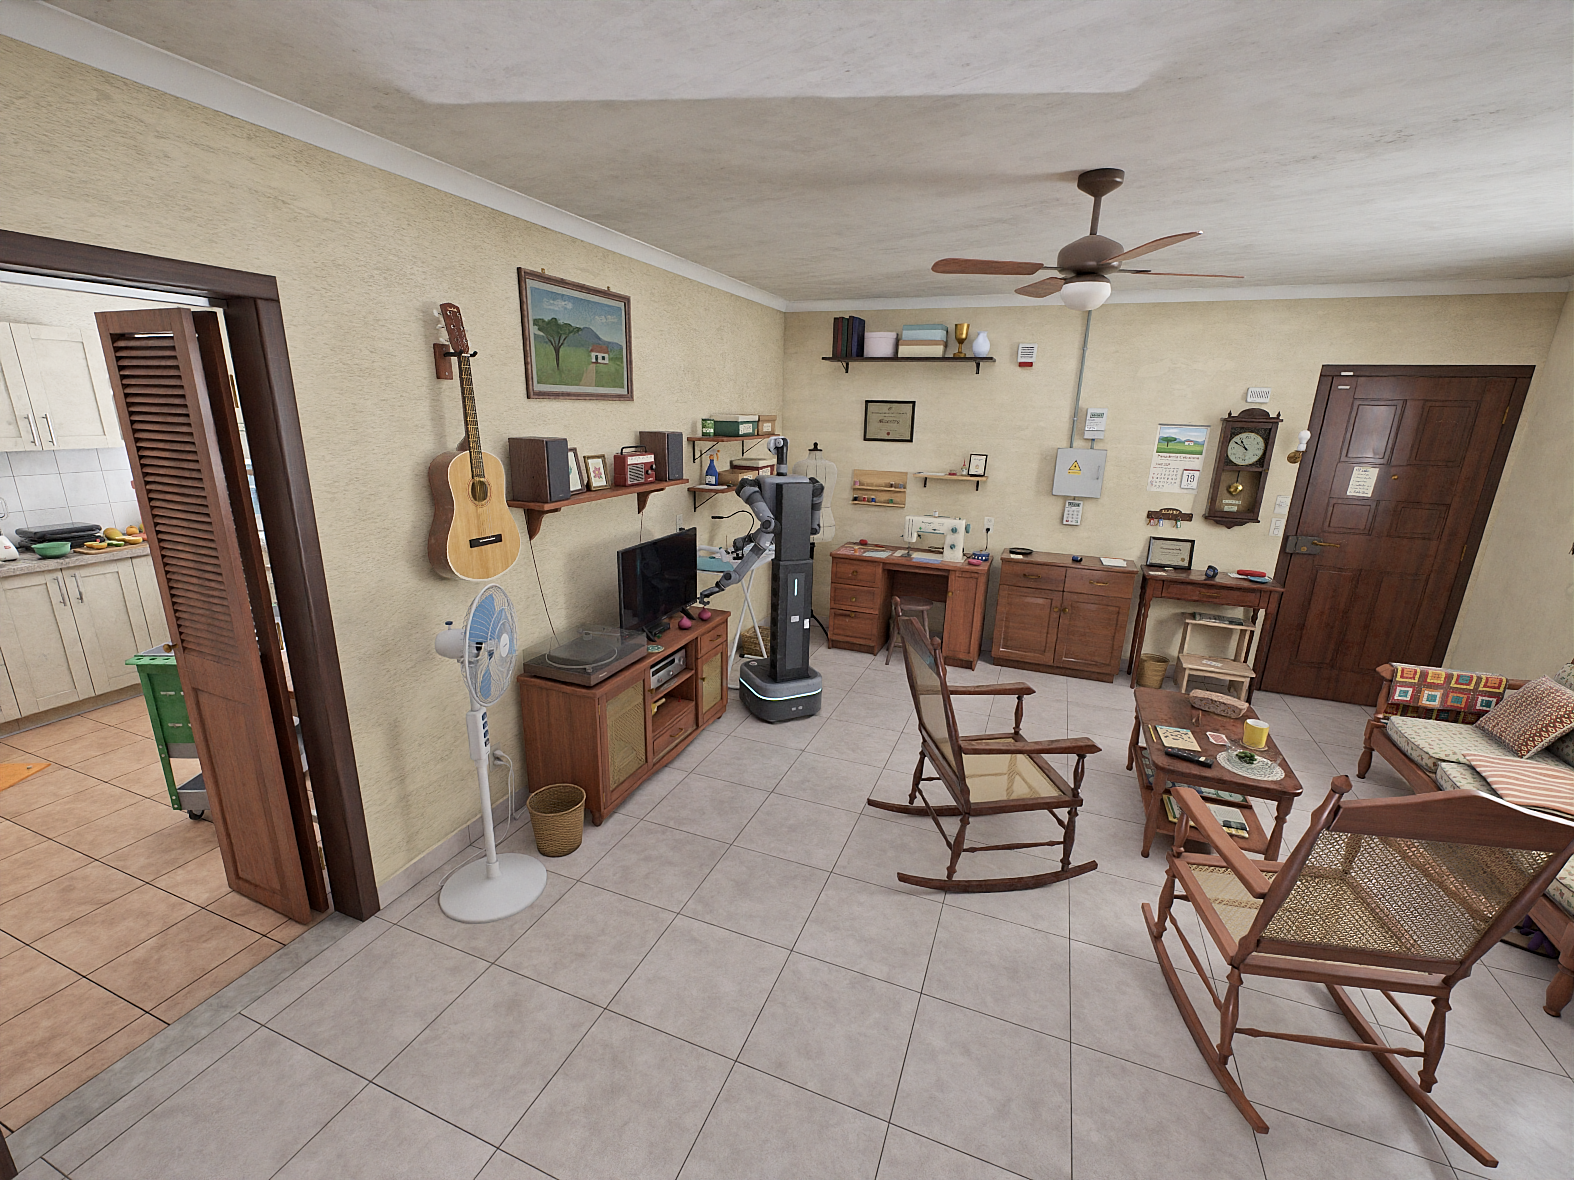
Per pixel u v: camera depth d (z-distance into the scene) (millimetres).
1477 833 1510
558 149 2124
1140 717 3171
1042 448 4788
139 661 2668
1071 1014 2121
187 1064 1895
